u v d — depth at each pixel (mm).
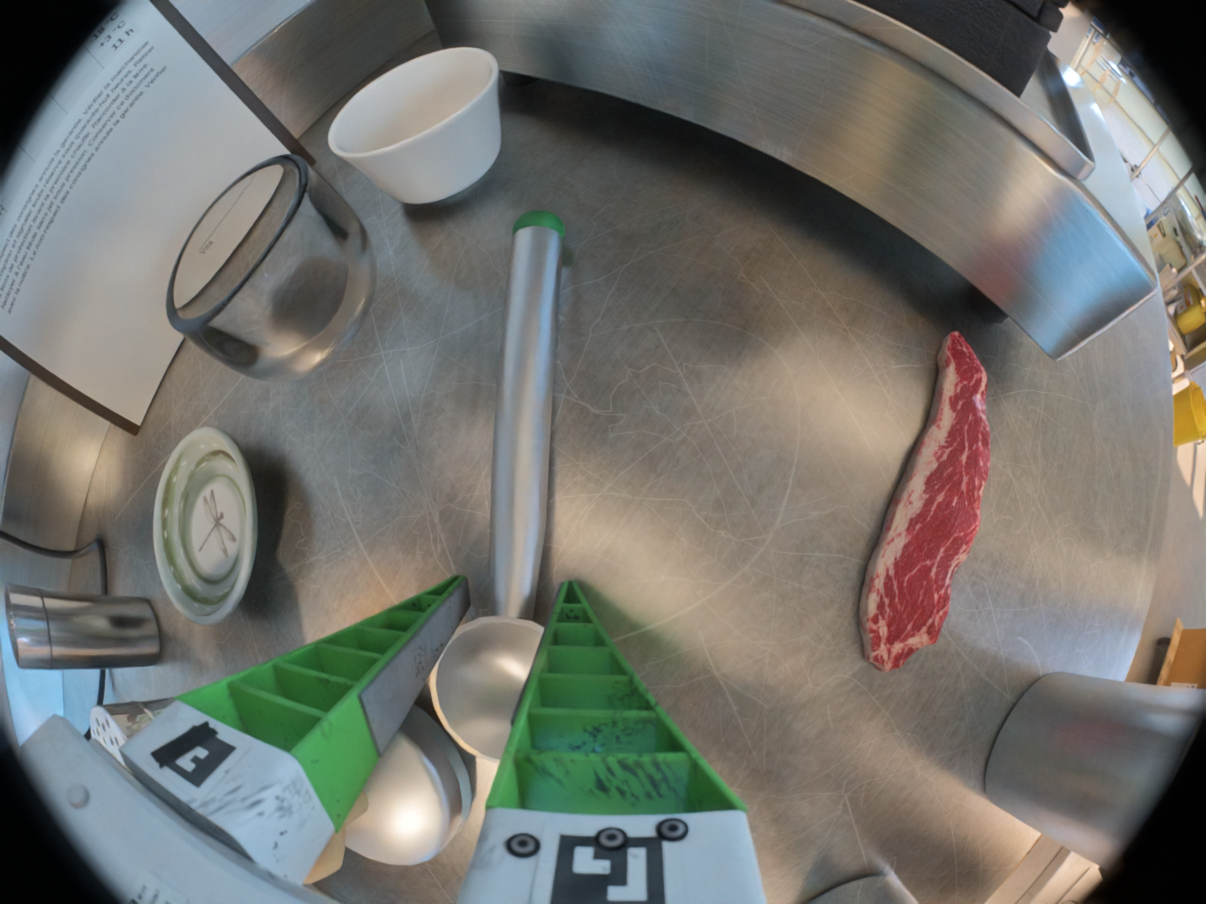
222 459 180
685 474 169
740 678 152
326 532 179
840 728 142
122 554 192
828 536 159
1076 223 82
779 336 177
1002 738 122
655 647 157
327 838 54
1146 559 125
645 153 205
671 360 179
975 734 130
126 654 144
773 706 148
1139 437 142
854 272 180
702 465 170
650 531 166
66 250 108
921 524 146
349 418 189
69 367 142
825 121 135
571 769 66
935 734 134
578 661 105
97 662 120
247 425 196
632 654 158
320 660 95
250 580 178
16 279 76
